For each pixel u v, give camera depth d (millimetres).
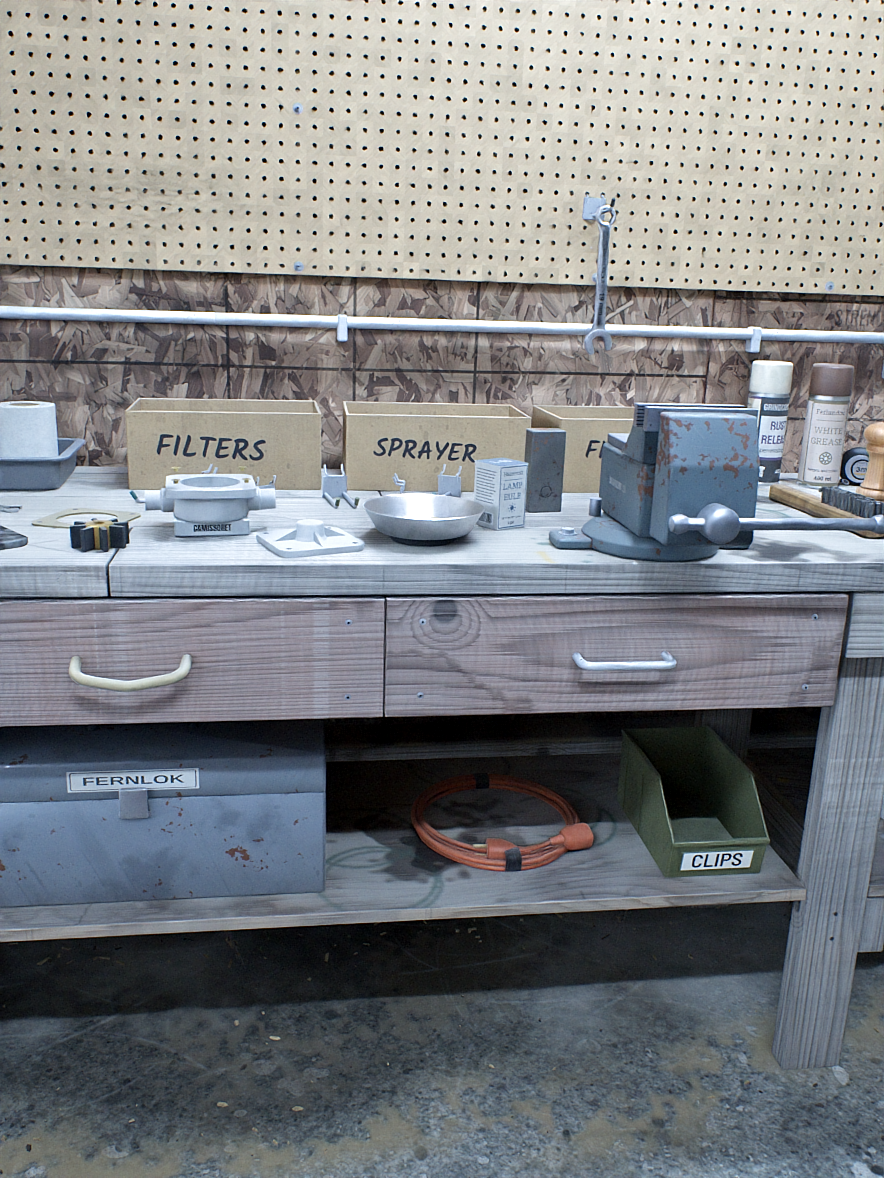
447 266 1669
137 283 1636
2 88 1513
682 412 1118
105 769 1299
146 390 1683
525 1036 1573
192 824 1336
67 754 1314
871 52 1666
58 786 1297
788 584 1254
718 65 1640
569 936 1819
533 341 1747
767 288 1750
